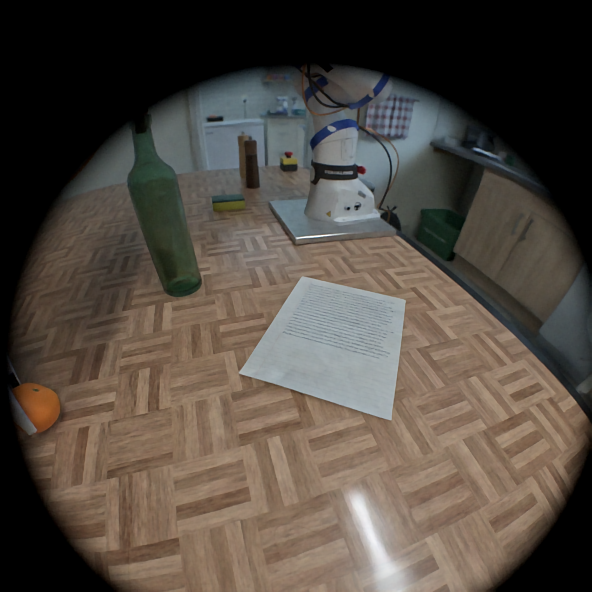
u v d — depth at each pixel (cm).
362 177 206.5
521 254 159.8
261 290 50.1
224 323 43.4
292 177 107.7
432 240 240.9
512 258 167.1
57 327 41.4
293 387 35.1
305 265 57.0
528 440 31.2
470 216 189.8
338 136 55.0
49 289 49.2
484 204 175.0
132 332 41.2
